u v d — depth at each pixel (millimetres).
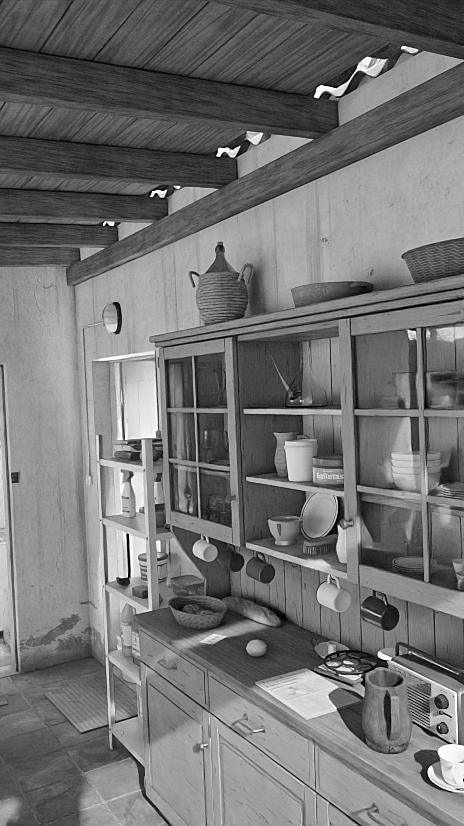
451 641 2102
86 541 4869
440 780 1644
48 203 3247
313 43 1985
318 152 2445
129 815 3026
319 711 2020
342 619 2531
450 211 2048
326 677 2269
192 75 2128
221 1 1483
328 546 2329
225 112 2196
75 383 4822
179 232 3352
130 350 4067
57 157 2587
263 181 2737
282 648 2535
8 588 4776
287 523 2425
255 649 2440
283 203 2735
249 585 3059
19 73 1861
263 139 2883
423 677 1889
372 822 1761
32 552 4674
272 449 2599
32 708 4108
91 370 4634
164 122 2505
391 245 2255
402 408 1949
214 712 2443
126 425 4721
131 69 2029
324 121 2403
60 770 3412
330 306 1989
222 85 2189
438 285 1651
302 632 2692
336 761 1872
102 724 3845
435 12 1745
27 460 4654
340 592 2210
